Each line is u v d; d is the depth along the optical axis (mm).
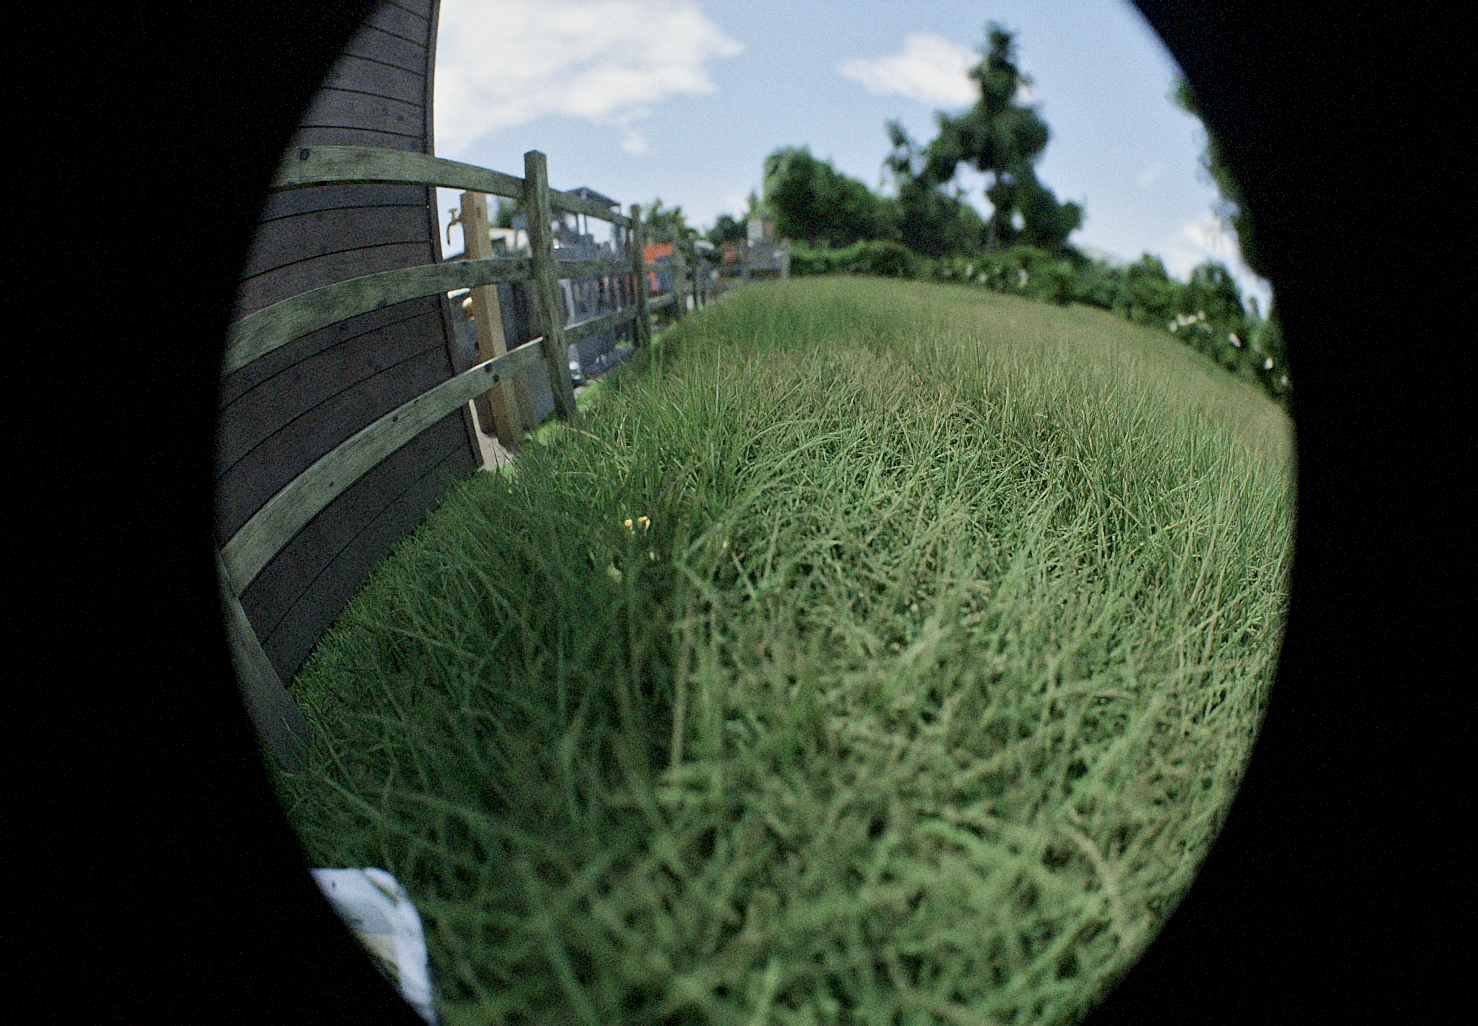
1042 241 12964
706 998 180
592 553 905
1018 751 266
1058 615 515
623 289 3515
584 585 500
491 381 1267
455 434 1253
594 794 293
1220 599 312
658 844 291
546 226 1482
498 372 1310
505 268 1298
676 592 627
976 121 10779
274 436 443
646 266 3446
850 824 229
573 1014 83
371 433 699
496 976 228
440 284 934
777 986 174
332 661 527
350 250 659
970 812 299
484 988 140
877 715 411
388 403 891
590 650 497
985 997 115
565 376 1775
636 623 543
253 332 280
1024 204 12363
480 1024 109
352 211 608
